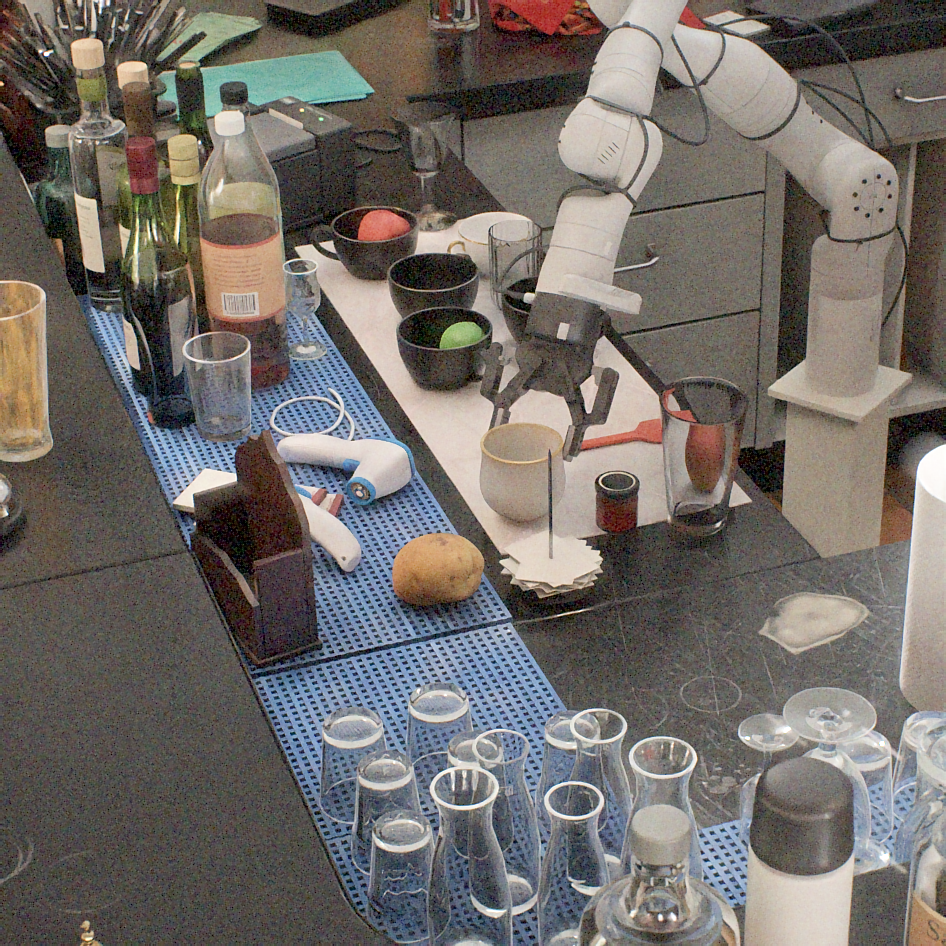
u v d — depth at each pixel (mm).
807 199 3926
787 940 1407
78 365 2294
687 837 1301
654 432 2446
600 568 2229
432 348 2502
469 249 2772
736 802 1907
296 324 2697
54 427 2183
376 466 2317
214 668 1825
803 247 3980
